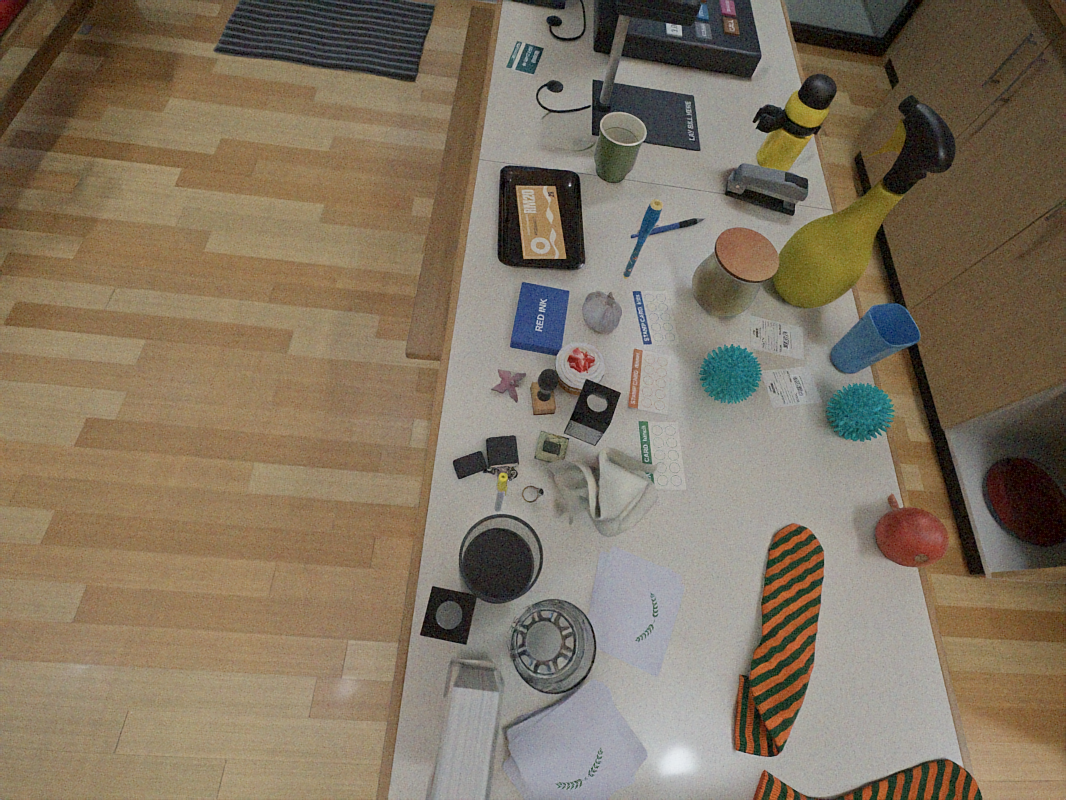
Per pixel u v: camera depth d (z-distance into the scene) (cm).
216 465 147.9
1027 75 152.3
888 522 58.7
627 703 51.9
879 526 59.7
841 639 57.0
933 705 55.3
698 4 69.2
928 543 56.0
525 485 59.8
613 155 75.8
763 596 57.4
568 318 69.9
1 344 154.5
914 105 52.8
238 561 138.5
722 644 55.3
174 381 156.4
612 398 57.2
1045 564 155.4
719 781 50.1
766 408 68.0
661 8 69.7
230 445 150.7
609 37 91.7
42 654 124.6
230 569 137.4
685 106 90.7
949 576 161.4
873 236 62.9
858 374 72.1
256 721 124.5
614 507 53.5
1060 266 138.5
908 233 194.3
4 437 143.8
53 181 180.4
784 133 80.1
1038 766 141.7
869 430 62.6
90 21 212.0
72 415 148.6
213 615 132.5
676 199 81.6
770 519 61.8
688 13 70.1
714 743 51.4
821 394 69.9
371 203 193.4
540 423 63.2
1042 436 169.9
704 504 61.5
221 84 209.3
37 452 143.3
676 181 83.2
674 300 73.3
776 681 52.6
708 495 62.0
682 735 51.3
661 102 90.4
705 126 89.8
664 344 70.0
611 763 48.8
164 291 168.3
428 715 49.4
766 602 56.9
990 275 159.0
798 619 56.6
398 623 137.2
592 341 68.8
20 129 187.9
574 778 48.0
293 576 138.7
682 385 67.8
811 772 51.3
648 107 89.4
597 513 52.9
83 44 209.3
